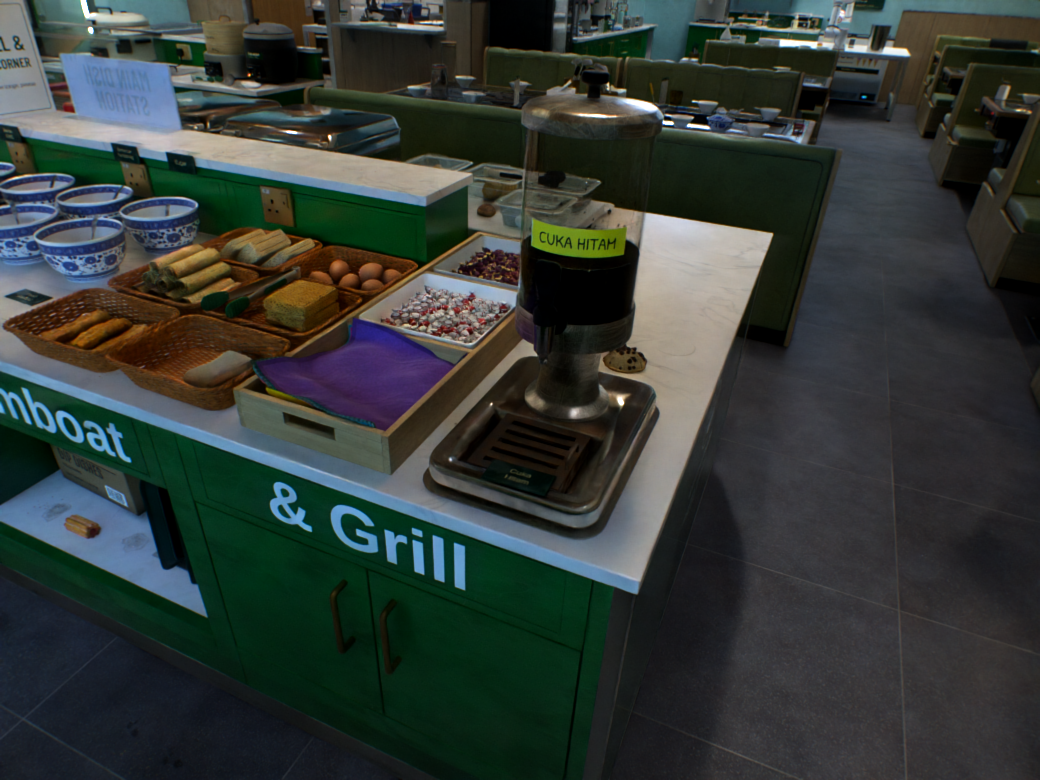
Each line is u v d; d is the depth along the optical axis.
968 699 1.609
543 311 0.847
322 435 0.975
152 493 1.389
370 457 0.952
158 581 1.503
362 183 1.487
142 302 1.275
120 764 1.404
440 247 1.553
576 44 6.663
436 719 1.181
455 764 1.232
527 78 5.197
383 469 0.954
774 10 9.988
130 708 1.510
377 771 1.415
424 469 0.969
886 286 3.812
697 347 1.320
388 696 1.211
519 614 0.947
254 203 1.635
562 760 1.082
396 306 1.333
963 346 3.208
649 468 0.991
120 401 1.086
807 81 5.568
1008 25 8.987
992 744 1.514
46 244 1.391
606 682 0.939
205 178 1.661
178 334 1.214
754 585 1.890
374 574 1.044
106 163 1.775
